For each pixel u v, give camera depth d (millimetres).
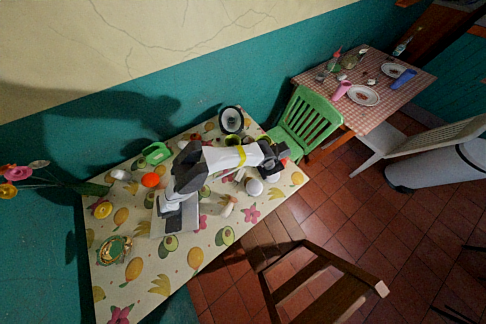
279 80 997
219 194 631
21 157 470
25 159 481
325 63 1129
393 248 1139
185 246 537
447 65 1394
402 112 1862
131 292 474
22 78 349
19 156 465
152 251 530
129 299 466
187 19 447
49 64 357
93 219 584
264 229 822
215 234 555
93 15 339
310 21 748
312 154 1563
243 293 1014
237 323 942
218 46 568
